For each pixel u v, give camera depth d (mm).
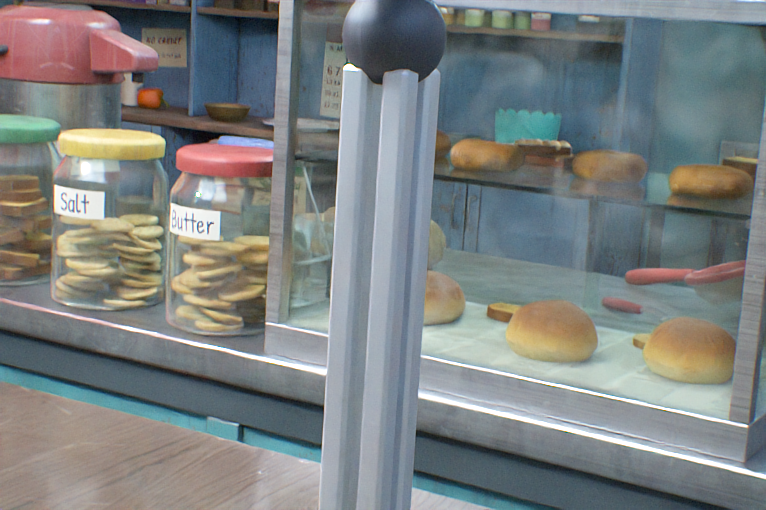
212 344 1279
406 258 365
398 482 375
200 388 1298
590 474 1092
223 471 1071
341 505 372
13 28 1566
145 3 4411
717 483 1028
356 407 370
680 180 1103
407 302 366
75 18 1573
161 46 4690
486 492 1154
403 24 341
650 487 1058
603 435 1076
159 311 1398
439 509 1019
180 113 4434
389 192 350
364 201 359
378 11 343
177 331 1320
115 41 1563
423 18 344
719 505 1031
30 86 1571
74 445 1112
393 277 354
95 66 1581
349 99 353
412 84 347
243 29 4498
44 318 1384
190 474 1060
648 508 1070
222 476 1060
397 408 372
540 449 1103
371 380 361
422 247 365
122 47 1557
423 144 358
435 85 358
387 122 348
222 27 4427
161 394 1326
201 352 1280
